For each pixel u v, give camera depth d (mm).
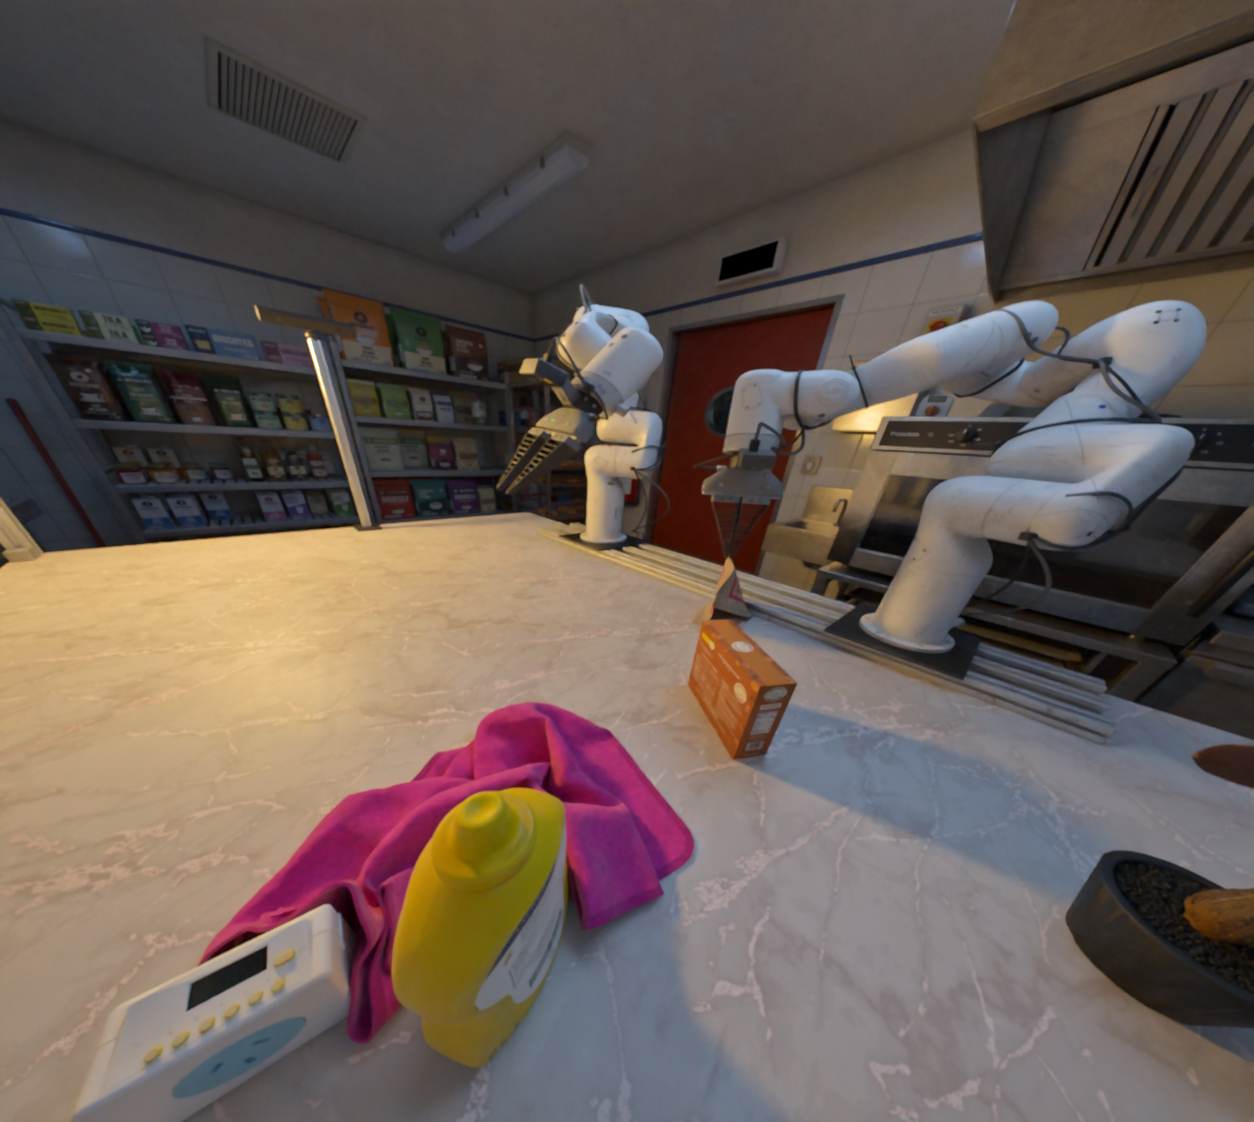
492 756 342
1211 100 835
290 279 2166
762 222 1757
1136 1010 219
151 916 232
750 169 1506
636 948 232
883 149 1365
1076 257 1123
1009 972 232
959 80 1101
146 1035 151
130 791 307
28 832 273
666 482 2705
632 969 223
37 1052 181
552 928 209
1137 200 988
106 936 222
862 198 1493
